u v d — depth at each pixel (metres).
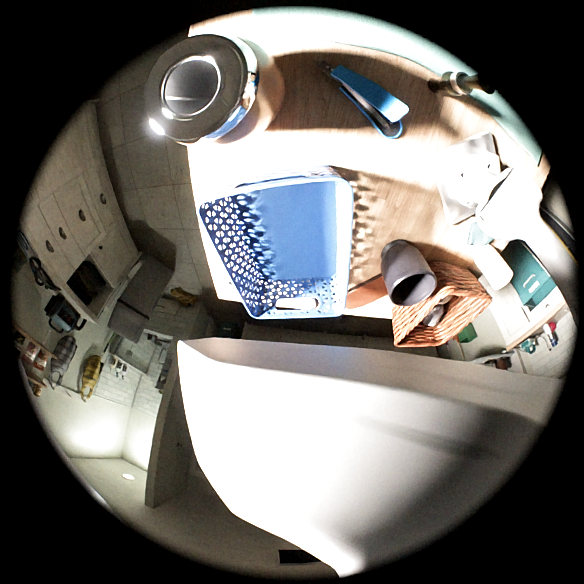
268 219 0.332
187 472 1.422
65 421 0.606
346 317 2.202
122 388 1.659
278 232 0.354
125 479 0.805
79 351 1.041
